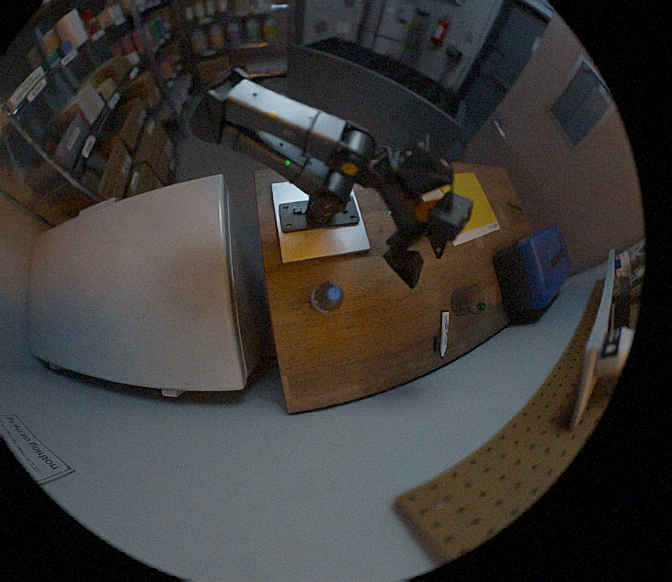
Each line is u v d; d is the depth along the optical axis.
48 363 0.437
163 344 0.441
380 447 0.209
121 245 0.520
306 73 1.228
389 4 1.038
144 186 1.089
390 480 0.130
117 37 0.809
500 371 0.251
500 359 0.295
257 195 0.543
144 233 0.534
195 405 0.462
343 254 0.492
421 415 0.257
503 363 0.271
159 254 0.516
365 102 1.169
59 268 0.479
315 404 0.387
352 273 0.484
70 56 0.244
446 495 0.058
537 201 0.555
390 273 0.486
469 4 0.611
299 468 0.196
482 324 0.440
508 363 0.257
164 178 1.367
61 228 0.532
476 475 0.061
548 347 0.189
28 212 0.451
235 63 2.060
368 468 0.167
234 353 0.449
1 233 0.271
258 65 1.882
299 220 0.494
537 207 0.561
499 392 0.192
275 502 0.123
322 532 0.068
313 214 0.458
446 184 0.230
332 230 0.499
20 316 0.343
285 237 0.490
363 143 0.265
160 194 0.576
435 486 0.078
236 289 0.579
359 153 0.258
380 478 0.140
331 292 0.294
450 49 1.256
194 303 0.480
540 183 0.513
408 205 0.295
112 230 0.534
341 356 0.424
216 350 0.446
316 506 0.112
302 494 0.137
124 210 0.558
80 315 0.437
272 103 0.259
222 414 0.411
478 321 0.443
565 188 0.363
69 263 0.489
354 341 0.435
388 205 0.316
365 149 0.264
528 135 0.499
